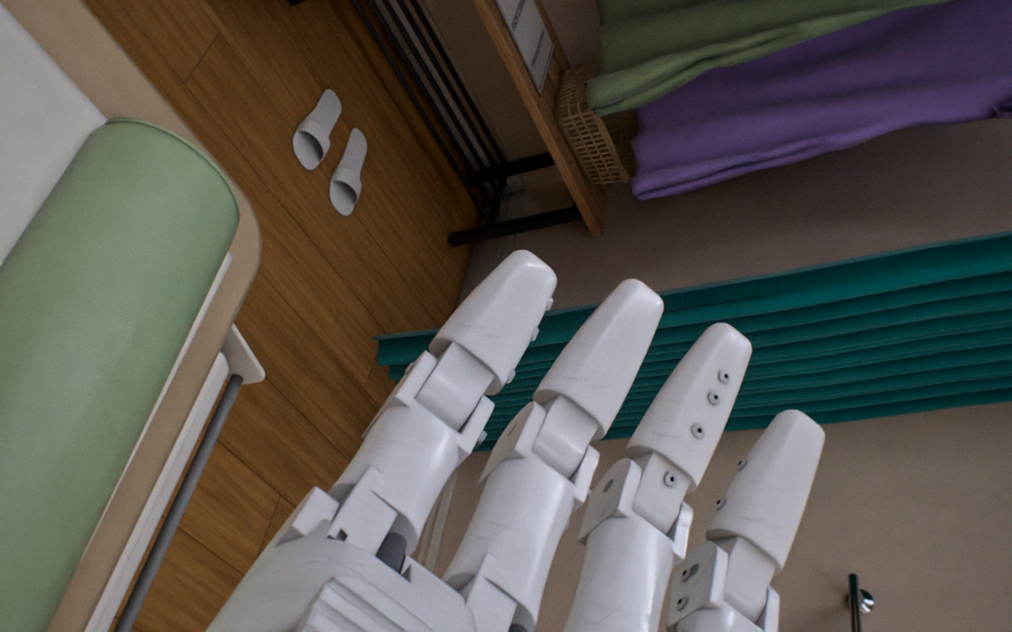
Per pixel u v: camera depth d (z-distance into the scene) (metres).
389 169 2.348
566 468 0.144
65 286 0.581
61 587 0.547
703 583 0.146
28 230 0.611
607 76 1.869
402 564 0.109
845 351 1.602
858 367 1.646
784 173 2.343
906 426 1.734
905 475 1.672
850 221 2.135
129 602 0.821
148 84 0.745
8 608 0.498
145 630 1.462
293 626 0.076
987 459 1.623
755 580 0.150
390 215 2.320
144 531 0.796
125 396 0.587
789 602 1.616
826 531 1.670
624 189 2.598
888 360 1.602
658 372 1.760
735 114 2.020
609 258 2.433
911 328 1.538
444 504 2.116
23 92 0.634
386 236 2.288
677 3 1.965
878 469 1.703
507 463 0.137
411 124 2.487
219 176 0.702
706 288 1.614
